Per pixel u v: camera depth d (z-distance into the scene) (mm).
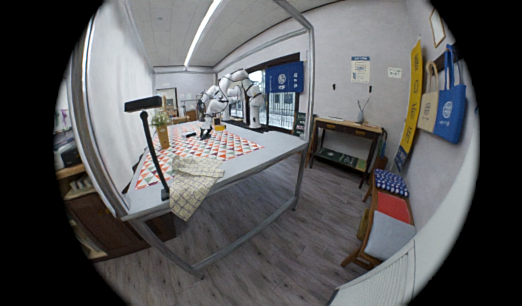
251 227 955
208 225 922
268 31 2319
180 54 3064
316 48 1701
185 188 348
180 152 653
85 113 85
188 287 365
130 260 328
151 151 259
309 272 541
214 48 3216
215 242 769
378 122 1316
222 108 921
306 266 590
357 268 468
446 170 229
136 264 332
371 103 1335
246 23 2047
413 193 546
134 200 246
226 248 586
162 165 489
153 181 363
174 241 676
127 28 247
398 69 891
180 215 299
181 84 4442
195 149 707
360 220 888
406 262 105
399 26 614
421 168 533
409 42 616
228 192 1405
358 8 901
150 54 2307
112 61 208
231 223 981
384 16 696
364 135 1209
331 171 1837
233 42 2978
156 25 1265
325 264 576
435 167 346
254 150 712
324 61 1686
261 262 643
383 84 1125
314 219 1014
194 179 407
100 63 133
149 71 1015
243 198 1322
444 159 265
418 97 604
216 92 1247
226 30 2257
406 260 110
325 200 1247
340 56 1461
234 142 845
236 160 590
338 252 645
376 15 773
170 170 457
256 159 604
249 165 546
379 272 178
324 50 1614
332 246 710
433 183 326
